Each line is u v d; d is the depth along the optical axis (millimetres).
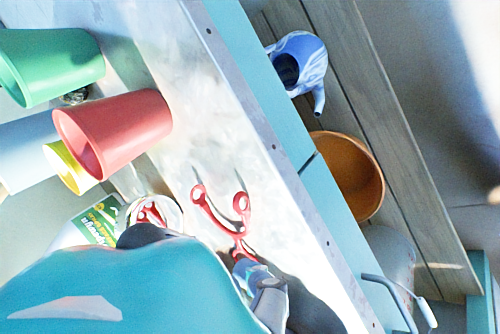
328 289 283
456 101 759
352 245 364
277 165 243
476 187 839
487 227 880
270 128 249
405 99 833
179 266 60
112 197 547
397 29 757
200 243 73
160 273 58
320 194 340
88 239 496
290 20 729
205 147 288
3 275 487
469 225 910
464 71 717
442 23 696
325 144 857
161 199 381
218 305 59
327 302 297
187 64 240
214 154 284
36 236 527
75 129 271
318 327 338
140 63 282
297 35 651
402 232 853
